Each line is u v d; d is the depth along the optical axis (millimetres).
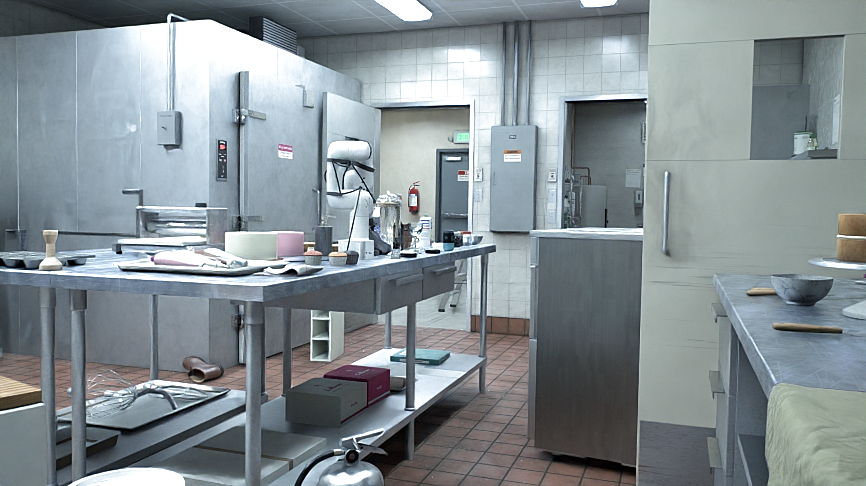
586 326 3034
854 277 2420
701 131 2562
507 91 6275
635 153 10738
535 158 6137
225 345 4827
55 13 6075
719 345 2465
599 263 2999
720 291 2067
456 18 6128
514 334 6326
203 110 4601
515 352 5553
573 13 5916
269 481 2280
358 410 3030
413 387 3131
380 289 2669
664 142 2604
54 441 2228
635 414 2948
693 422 2607
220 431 2806
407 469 3029
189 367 4592
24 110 5098
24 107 5097
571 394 3075
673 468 2634
